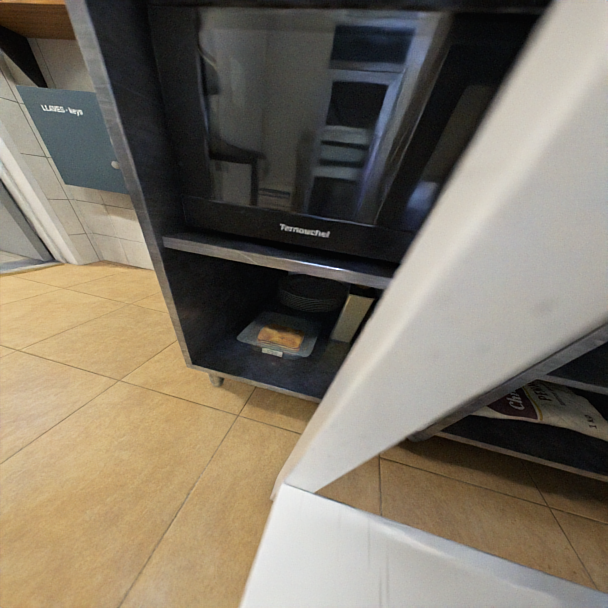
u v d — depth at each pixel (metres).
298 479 0.216
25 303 0.782
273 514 0.220
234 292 0.531
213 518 0.344
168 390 0.539
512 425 0.429
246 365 0.482
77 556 0.293
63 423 0.440
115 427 0.446
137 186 0.227
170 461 0.405
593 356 0.325
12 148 0.799
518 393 0.442
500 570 0.205
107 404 0.487
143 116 0.207
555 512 0.412
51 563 0.286
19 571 0.277
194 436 0.450
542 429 0.430
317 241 0.261
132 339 0.686
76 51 0.660
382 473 0.434
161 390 0.537
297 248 0.309
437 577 0.196
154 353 0.645
